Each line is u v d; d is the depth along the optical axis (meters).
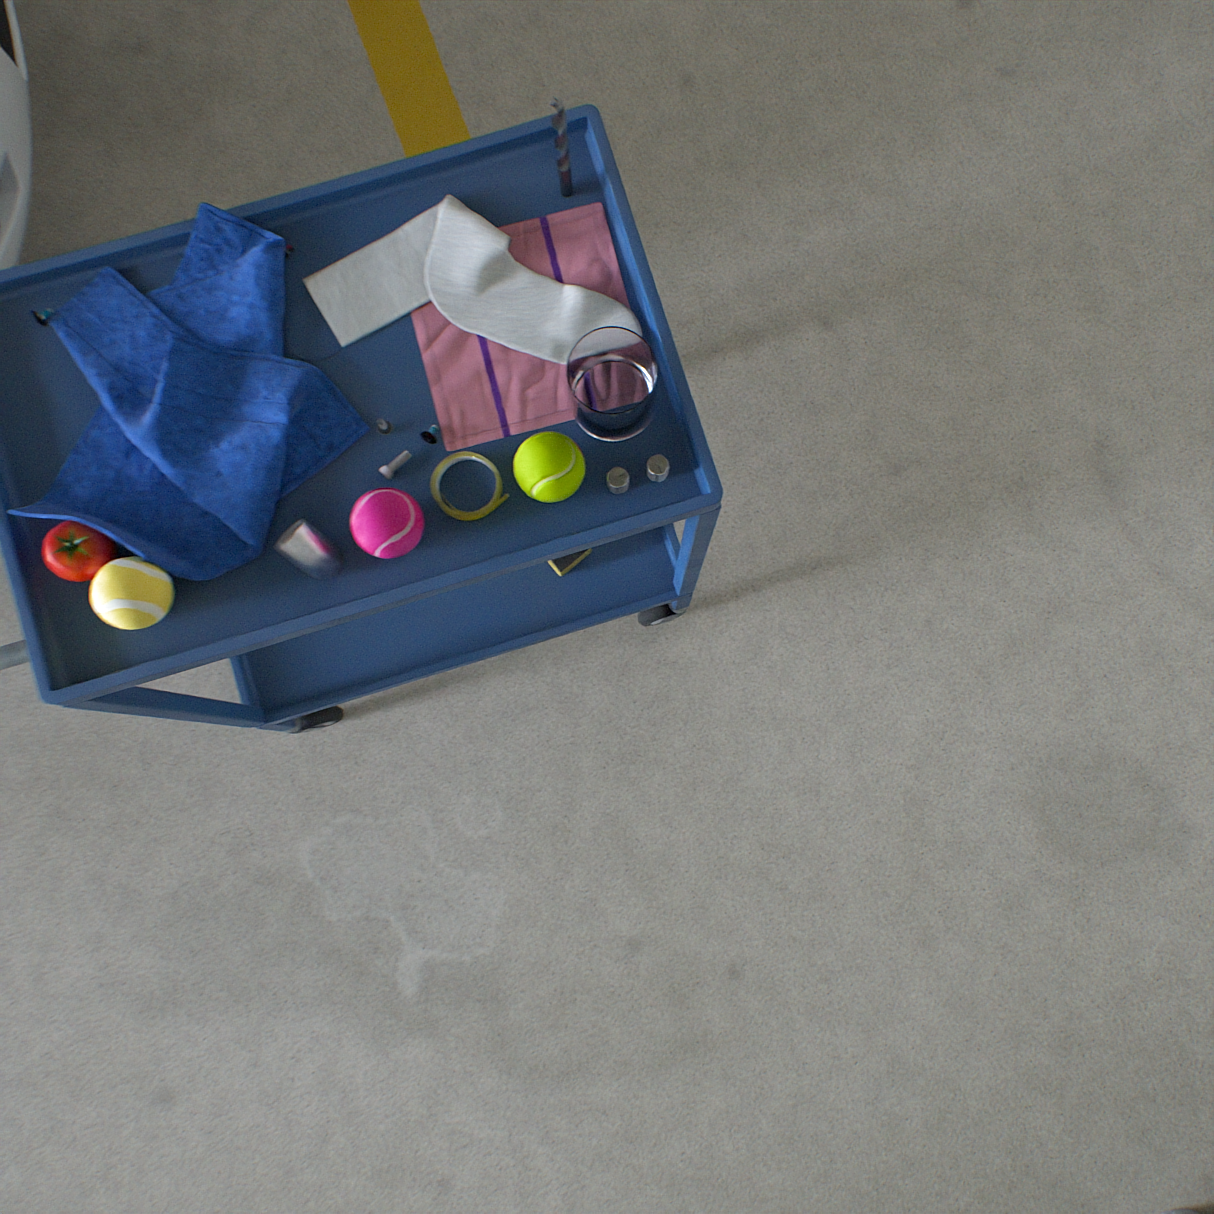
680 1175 1.801
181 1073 1.833
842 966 1.835
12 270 1.133
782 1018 1.827
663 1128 1.810
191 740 1.898
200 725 1.900
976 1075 1.813
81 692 1.081
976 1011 1.824
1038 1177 1.794
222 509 1.092
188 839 1.878
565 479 1.063
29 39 2.053
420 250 1.148
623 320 1.136
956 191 1.993
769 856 1.858
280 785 1.886
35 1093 1.834
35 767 1.896
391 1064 1.829
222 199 2.013
